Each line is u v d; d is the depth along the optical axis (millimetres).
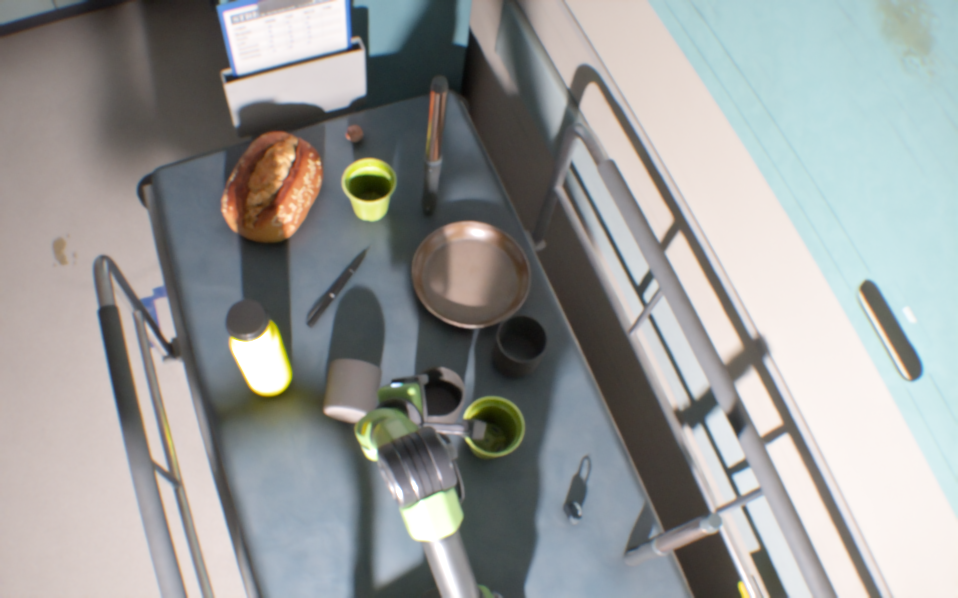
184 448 1914
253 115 1424
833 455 972
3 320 2007
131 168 2246
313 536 1145
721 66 892
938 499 800
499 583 1141
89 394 1946
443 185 1427
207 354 1250
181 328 1360
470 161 1455
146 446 910
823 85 743
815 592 905
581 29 1276
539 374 1287
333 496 1173
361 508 1170
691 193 1124
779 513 943
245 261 1326
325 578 1121
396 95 1773
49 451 1873
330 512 1163
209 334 1265
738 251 1053
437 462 709
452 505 739
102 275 996
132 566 1779
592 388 1288
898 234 708
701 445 1278
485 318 1315
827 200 791
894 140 677
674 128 1111
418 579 1133
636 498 1213
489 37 1696
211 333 1266
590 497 1208
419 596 1122
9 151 2237
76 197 2188
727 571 1365
